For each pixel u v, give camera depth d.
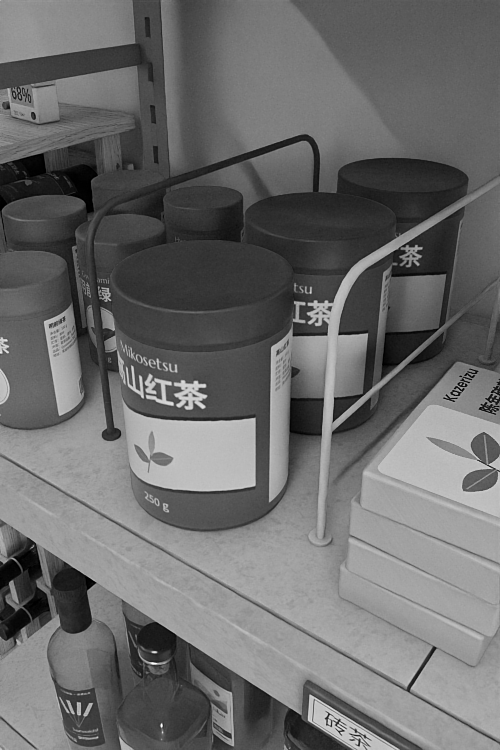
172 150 0.988
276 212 0.566
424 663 0.413
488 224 0.764
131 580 0.485
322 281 0.526
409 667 0.405
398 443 0.411
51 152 1.047
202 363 0.431
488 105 0.714
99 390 0.657
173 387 0.442
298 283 0.530
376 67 0.767
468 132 0.737
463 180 0.639
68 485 0.543
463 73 0.716
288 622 0.436
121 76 0.988
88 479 0.549
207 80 0.905
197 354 0.428
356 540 0.419
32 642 0.975
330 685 0.398
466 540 0.370
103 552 0.492
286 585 0.458
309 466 0.561
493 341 0.687
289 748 0.738
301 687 0.415
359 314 0.547
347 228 0.534
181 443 0.462
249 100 0.880
